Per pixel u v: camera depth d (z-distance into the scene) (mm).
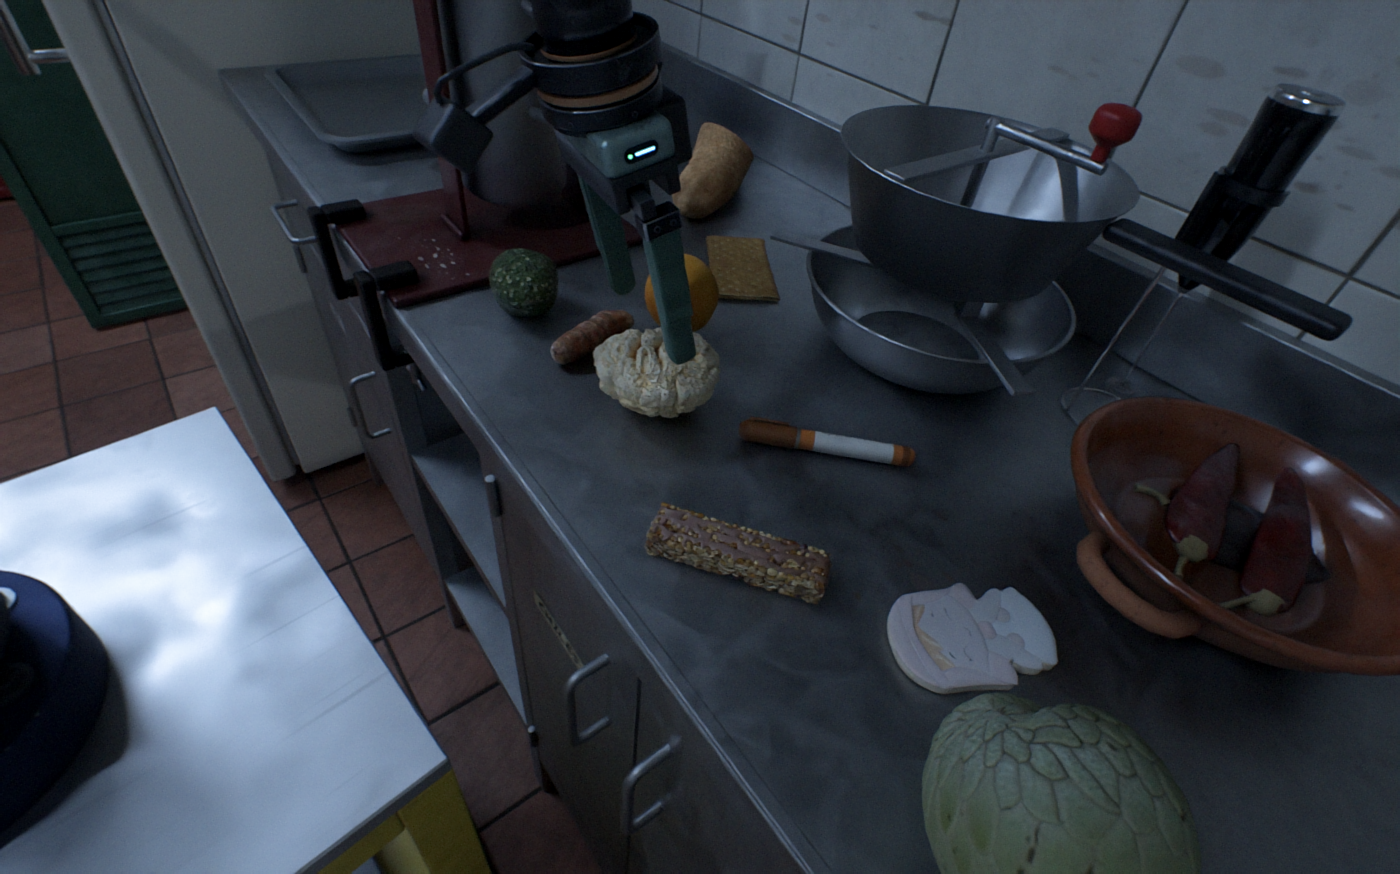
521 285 562
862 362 549
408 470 1053
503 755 1155
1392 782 362
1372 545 436
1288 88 411
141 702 414
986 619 401
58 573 471
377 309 597
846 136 514
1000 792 258
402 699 431
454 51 580
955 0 673
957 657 380
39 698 367
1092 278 644
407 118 912
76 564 478
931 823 283
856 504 473
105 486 529
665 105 357
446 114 304
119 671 426
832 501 472
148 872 352
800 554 412
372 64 1008
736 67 941
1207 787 350
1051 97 634
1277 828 338
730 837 446
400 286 602
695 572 417
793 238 601
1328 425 540
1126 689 387
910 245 478
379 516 1497
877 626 401
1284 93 404
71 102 1578
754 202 828
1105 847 240
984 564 444
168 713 411
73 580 468
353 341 1025
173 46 977
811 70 841
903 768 341
